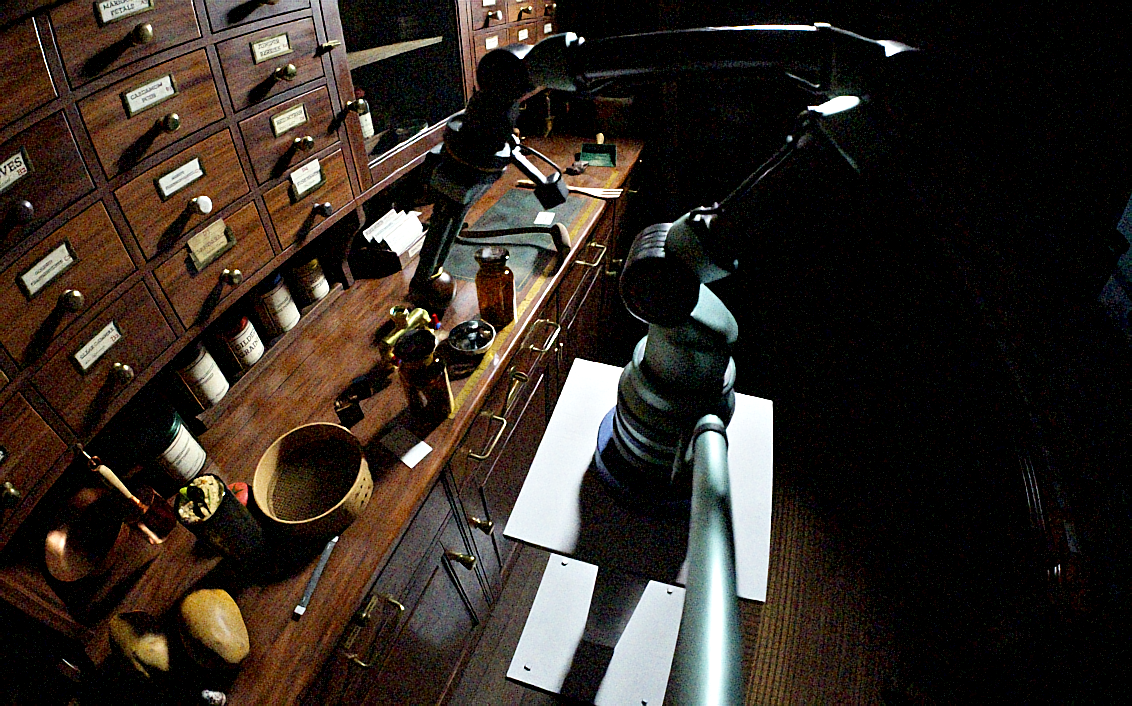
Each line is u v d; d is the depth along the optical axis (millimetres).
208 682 417
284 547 552
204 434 690
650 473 537
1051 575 527
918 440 1636
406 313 756
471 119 366
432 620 841
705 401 457
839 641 1144
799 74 2294
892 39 1935
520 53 323
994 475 1454
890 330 2138
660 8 1381
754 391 1889
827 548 1369
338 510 549
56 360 372
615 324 2000
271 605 495
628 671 1161
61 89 292
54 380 373
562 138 1604
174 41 391
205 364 672
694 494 284
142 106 389
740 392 1896
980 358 954
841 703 1010
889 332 2127
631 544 546
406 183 1244
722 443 346
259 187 591
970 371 1083
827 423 1742
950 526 1272
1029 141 1958
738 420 672
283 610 491
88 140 344
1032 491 655
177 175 465
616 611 969
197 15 402
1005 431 852
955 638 1054
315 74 611
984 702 874
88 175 358
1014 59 1706
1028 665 898
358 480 573
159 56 382
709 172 2936
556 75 317
